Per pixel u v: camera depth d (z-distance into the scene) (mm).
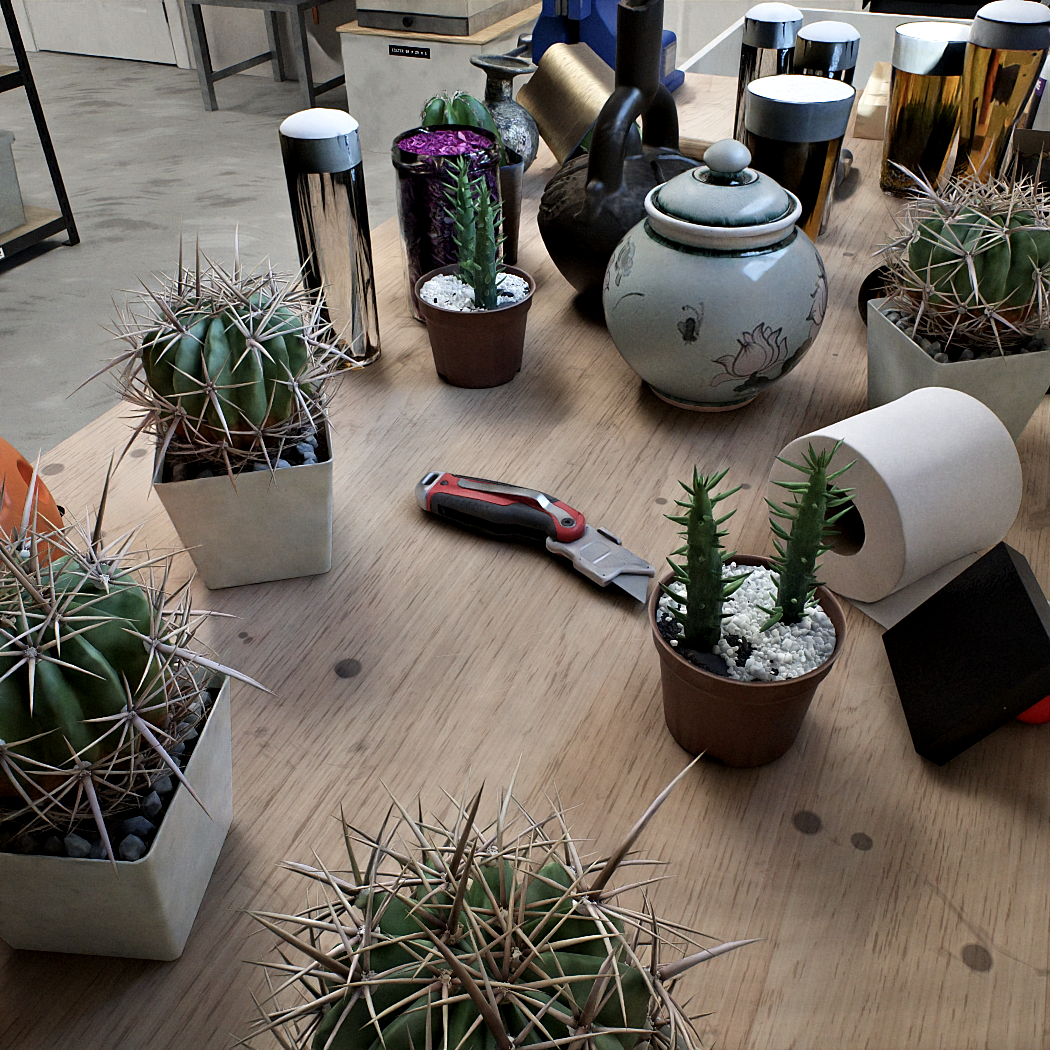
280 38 4799
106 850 328
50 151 3131
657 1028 272
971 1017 371
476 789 455
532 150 1047
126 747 342
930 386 607
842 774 459
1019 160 960
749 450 668
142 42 5124
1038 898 409
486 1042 223
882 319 644
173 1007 378
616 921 253
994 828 435
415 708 493
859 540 552
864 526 519
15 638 307
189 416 485
